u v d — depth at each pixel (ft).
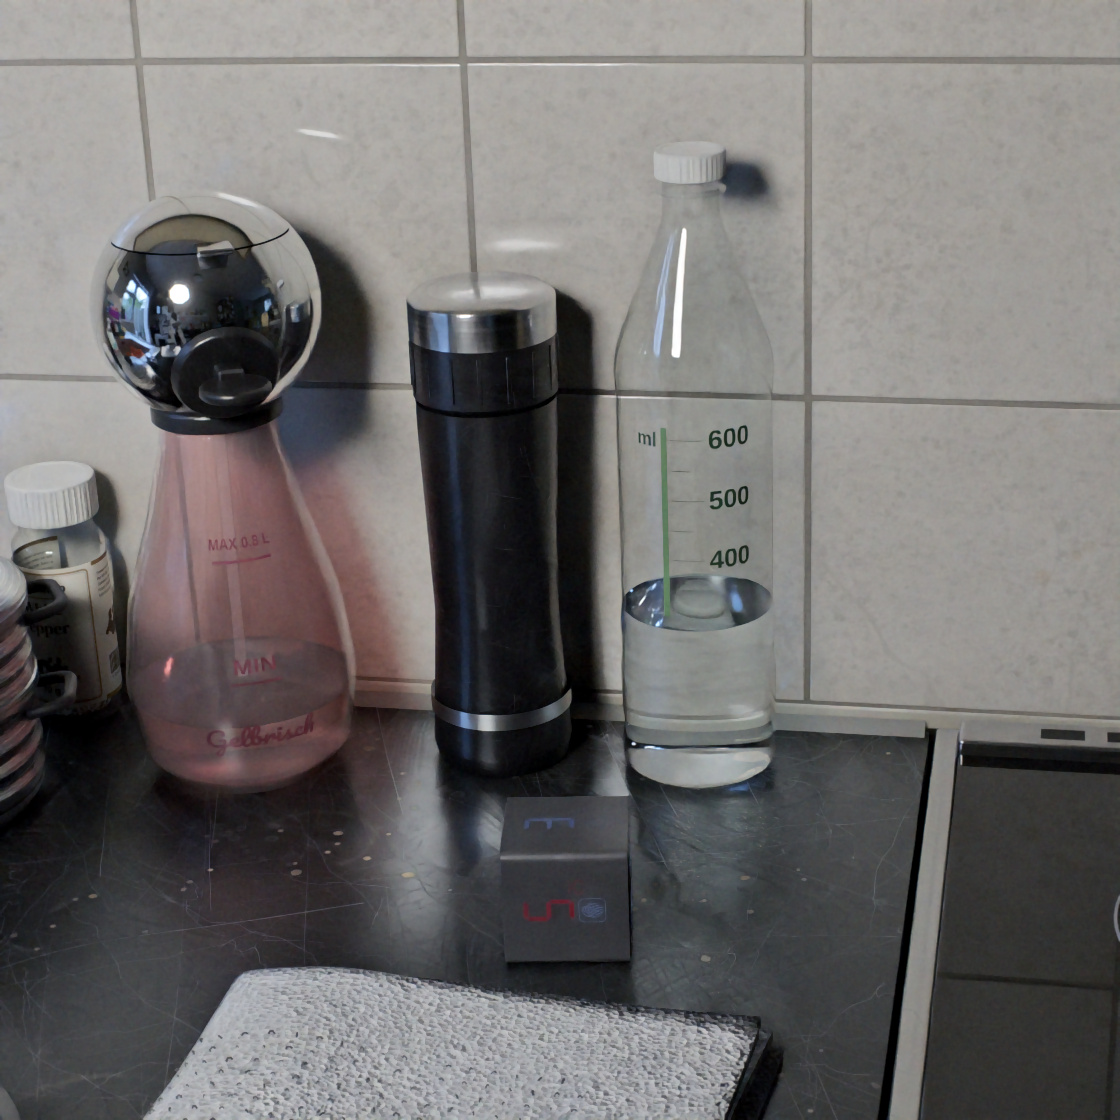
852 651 3.634
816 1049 2.855
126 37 3.493
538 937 3.040
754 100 3.341
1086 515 3.474
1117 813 3.283
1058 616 3.544
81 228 3.626
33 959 3.116
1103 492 3.456
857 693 3.659
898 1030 3.104
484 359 3.305
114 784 3.589
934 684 3.627
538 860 2.997
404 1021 2.815
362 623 3.789
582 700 3.760
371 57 3.433
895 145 3.324
